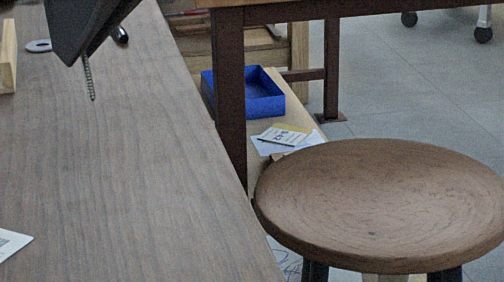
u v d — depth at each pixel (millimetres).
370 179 1071
